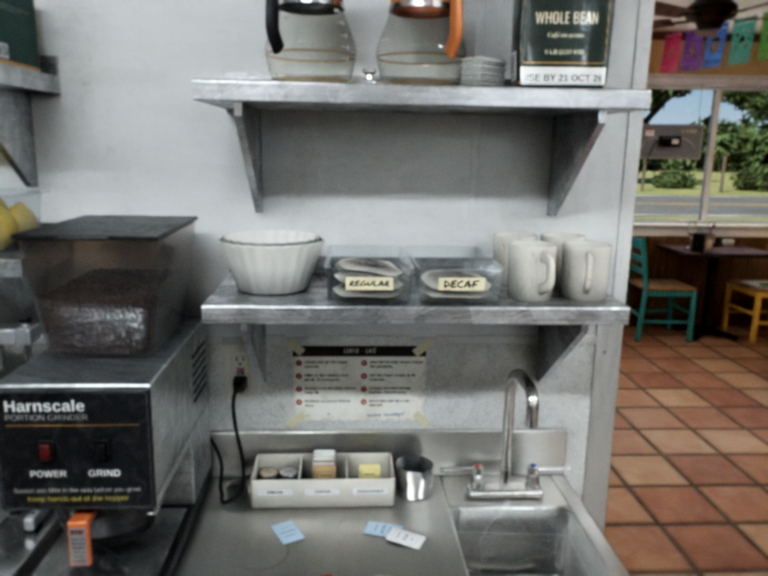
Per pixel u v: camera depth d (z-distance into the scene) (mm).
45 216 1264
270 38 994
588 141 1092
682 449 3543
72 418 910
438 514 1242
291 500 1249
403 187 1290
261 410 1367
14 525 1185
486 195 1302
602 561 1115
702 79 5604
